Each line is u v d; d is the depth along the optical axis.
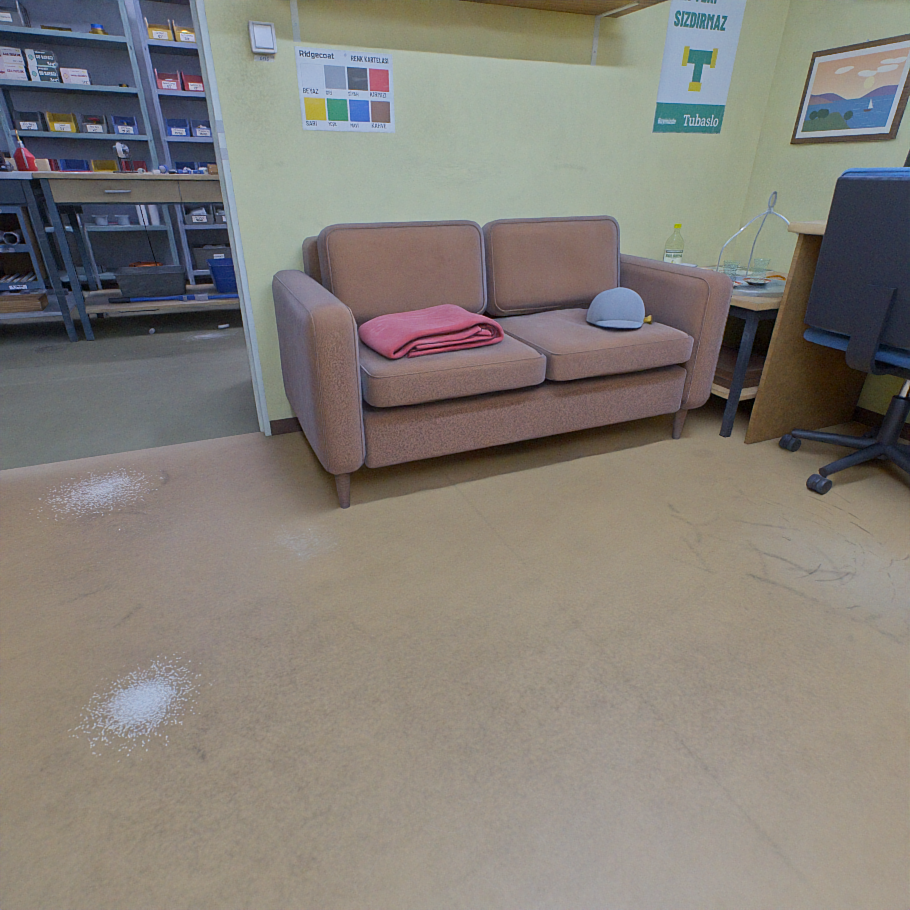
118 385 2.659
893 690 1.132
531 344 1.813
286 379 1.936
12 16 3.812
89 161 4.551
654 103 2.240
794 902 0.809
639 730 1.044
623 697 1.108
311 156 1.850
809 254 1.848
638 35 2.108
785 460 2.010
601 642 1.235
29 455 2.017
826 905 0.807
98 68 4.356
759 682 1.144
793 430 2.048
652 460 2.005
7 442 2.109
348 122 1.851
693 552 1.526
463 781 0.956
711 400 2.526
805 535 1.601
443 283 1.893
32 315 3.168
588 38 2.042
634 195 2.369
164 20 4.391
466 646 1.222
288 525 1.631
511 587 1.394
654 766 0.983
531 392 1.760
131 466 1.947
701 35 2.202
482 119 2.011
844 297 1.639
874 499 1.777
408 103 1.899
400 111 1.899
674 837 0.881
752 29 2.277
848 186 1.559
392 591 1.379
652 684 1.137
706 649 1.220
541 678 1.147
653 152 2.324
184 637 1.244
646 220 2.441
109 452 2.041
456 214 2.110
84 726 1.050
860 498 1.782
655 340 1.843
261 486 1.829
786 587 1.403
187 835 0.881
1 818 0.907
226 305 4.194
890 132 2.039
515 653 1.205
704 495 1.792
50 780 0.960
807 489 1.830
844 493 1.809
